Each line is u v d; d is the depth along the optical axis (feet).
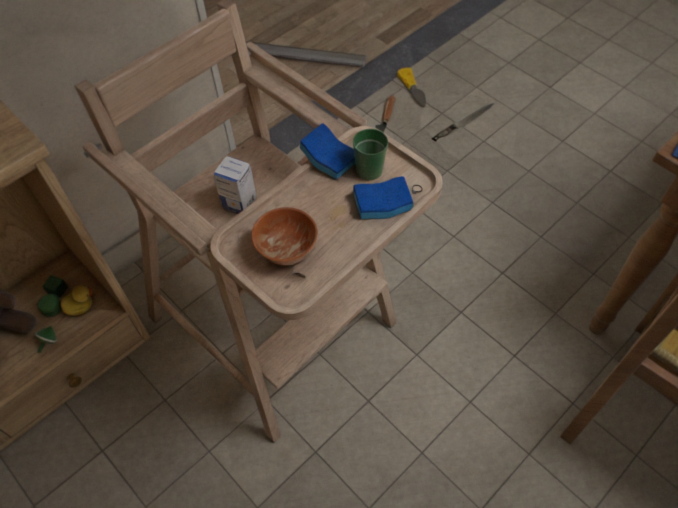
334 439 5.675
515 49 8.563
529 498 5.399
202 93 5.986
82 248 4.975
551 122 7.819
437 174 3.977
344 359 6.097
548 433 5.703
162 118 5.820
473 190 7.239
